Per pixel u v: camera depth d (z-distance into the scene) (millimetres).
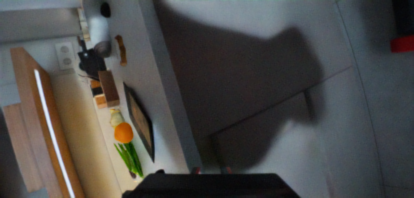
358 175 497
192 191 89
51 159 504
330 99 447
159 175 109
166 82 182
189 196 87
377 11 575
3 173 620
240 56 272
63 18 705
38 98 542
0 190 605
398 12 424
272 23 344
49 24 705
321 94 418
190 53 221
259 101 279
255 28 307
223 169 160
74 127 797
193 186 93
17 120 512
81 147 799
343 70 568
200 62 227
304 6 459
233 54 264
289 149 305
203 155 260
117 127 447
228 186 92
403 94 571
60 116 772
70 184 613
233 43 268
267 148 272
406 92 562
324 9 559
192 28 229
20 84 484
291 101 333
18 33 674
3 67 685
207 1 253
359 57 666
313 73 411
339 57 555
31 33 711
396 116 603
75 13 705
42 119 528
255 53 295
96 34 375
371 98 664
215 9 259
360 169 515
